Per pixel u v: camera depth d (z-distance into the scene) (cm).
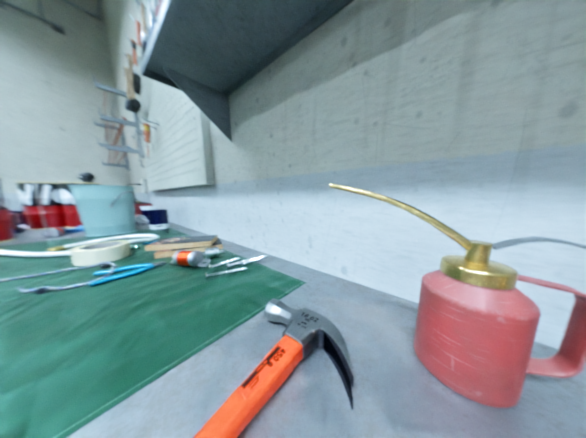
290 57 37.7
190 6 30.6
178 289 31.9
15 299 29.3
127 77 115.2
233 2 30.0
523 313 12.6
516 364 13.0
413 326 22.5
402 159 26.6
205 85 49.1
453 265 15.4
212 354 18.8
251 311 25.6
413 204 26.4
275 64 40.6
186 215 95.7
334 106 32.6
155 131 103.4
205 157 65.1
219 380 16.1
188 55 41.2
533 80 18.2
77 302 28.2
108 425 13.0
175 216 109.7
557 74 17.2
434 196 24.7
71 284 34.1
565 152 17.5
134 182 199.4
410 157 25.9
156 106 95.7
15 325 23.3
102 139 198.7
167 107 84.1
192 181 75.3
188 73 47.2
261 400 13.1
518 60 18.6
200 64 44.0
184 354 18.8
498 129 20.1
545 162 18.3
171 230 87.6
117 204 78.1
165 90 82.9
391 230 28.9
